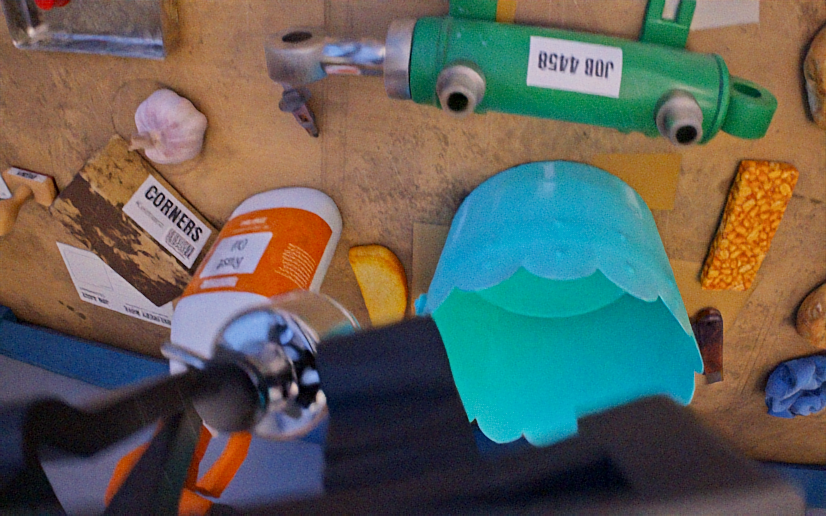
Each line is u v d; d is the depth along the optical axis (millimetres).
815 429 530
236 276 337
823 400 439
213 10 308
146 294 451
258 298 323
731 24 256
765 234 338
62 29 325
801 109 279
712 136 249
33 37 329
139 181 399
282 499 56
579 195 313
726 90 233
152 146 341
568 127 329
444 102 244
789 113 284
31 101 383
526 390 417
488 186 359
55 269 564
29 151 427
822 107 254
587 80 244
